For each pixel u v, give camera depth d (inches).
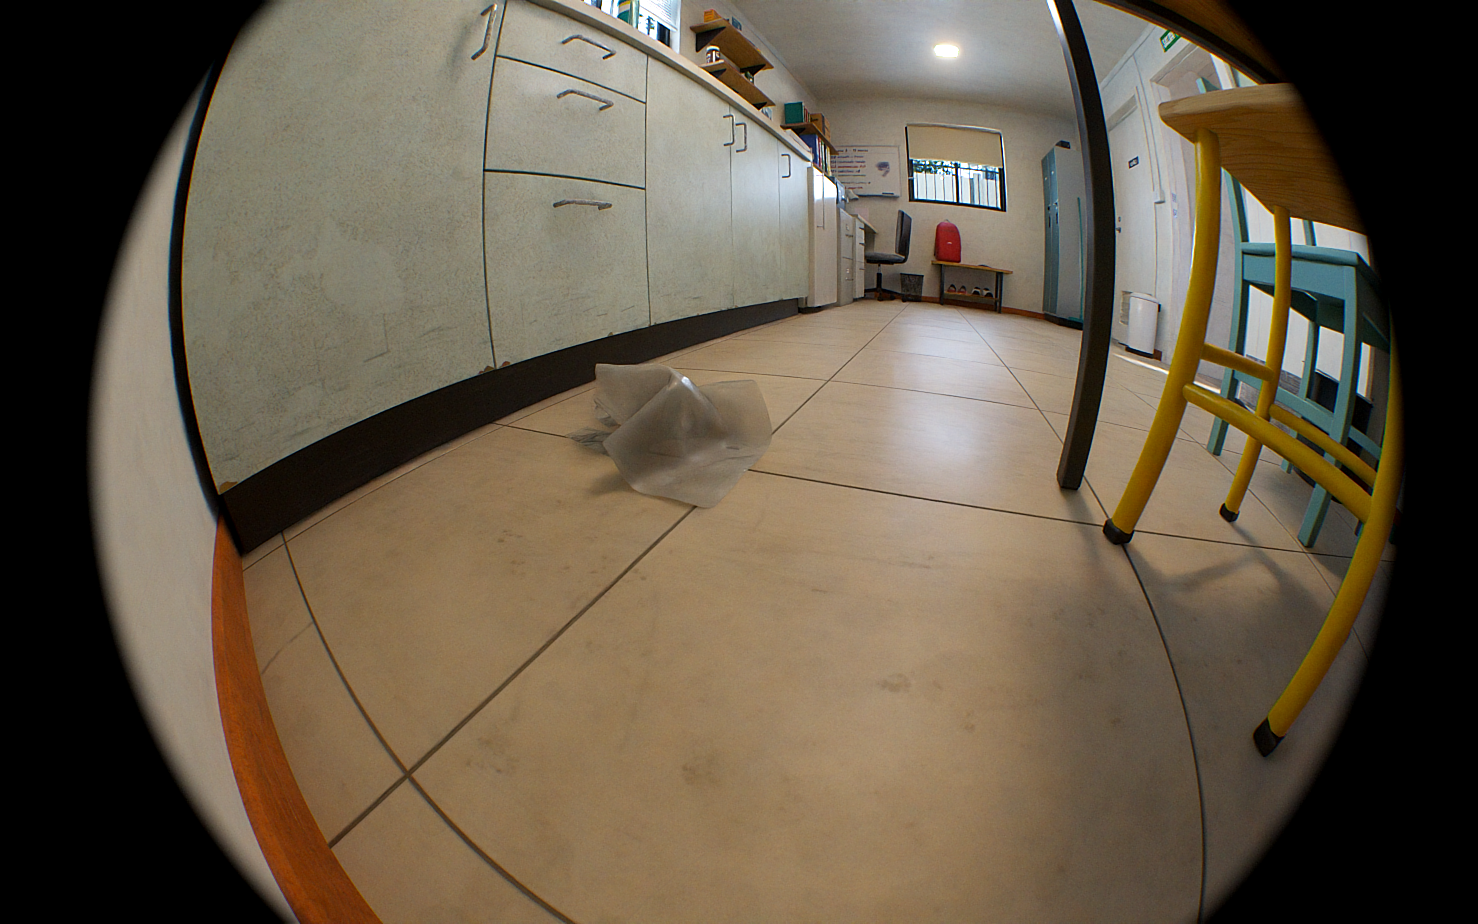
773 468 19.89
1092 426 15.15
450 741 6.49
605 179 29.74
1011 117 113.81
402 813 4.24
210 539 6.35
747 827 5.69
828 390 32.08
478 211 20.30
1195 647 6.64
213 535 6.91
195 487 6.01
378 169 12.86
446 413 23.81
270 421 10.79
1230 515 11.39
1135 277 86.50
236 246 6.46
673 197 38.83
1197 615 7.68
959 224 145.38
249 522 10.51
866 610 11.26
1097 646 8.31
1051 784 5.20
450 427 24.27
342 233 12.41
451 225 18.86
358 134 10.57
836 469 19.64
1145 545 11.83
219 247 5.43
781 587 12.38
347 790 3.99
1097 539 12.84
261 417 10.23
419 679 7.90
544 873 4.20
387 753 5.49
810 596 11.96
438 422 23.29
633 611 11.41
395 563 12.28
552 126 22.94
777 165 61.39
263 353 9.81
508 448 22.85
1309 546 6.60
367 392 16.39
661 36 59.66
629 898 4.07
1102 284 12.79
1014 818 4.80
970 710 7.65
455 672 8.45
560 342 29.92
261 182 6.35
